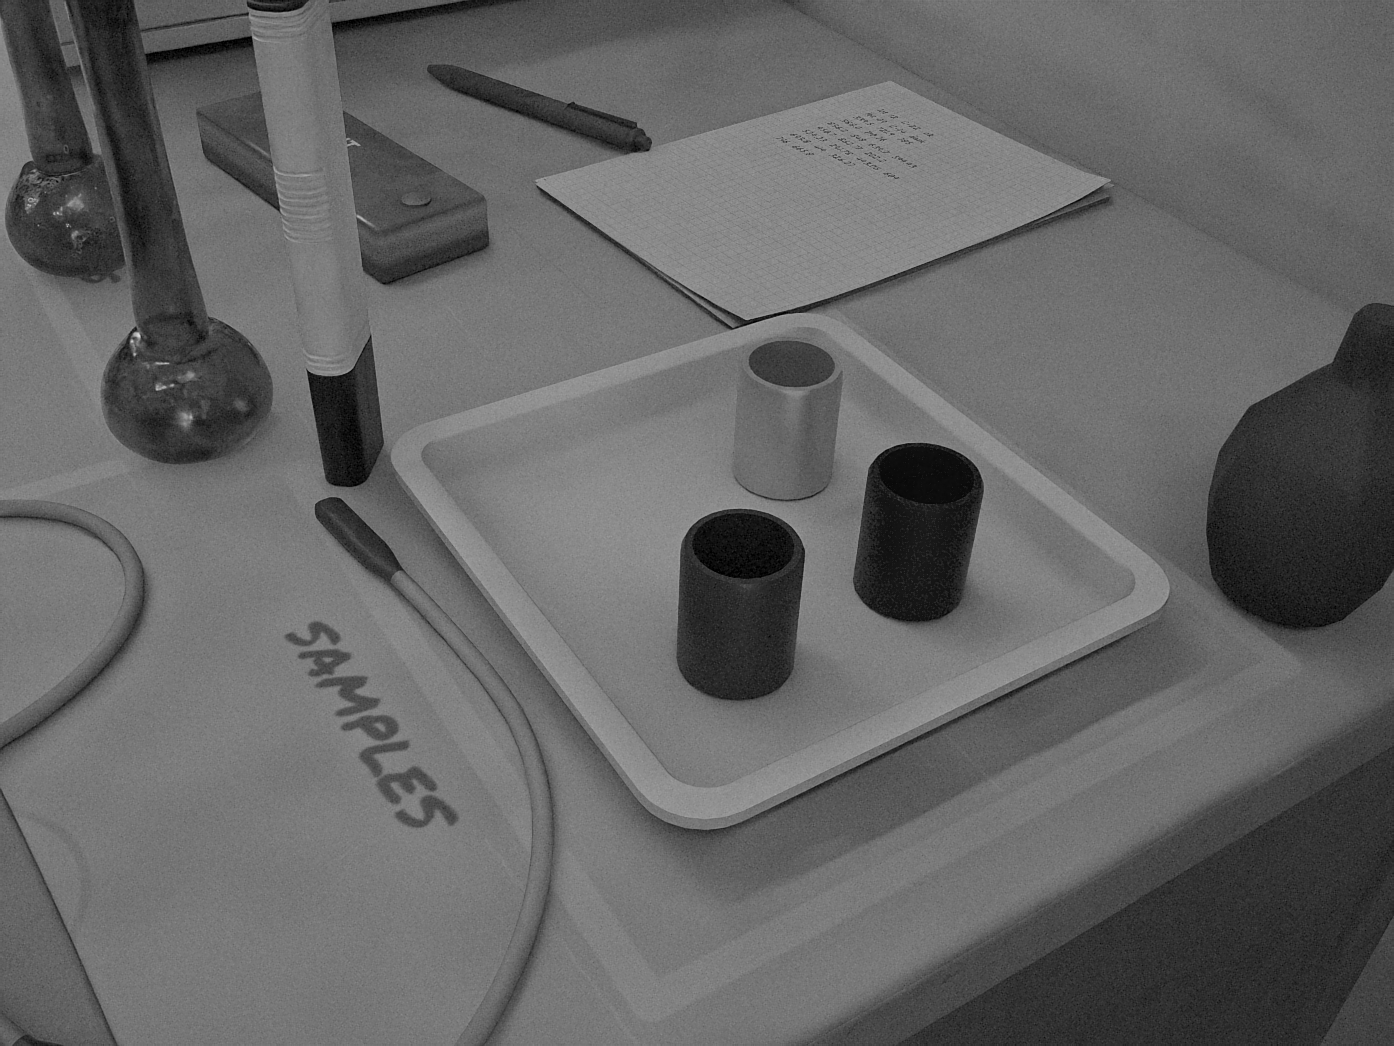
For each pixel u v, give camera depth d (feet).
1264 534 1.310
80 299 1.787
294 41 1.211
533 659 1.234
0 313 1.754
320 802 1.182
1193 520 1.521
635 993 1.054
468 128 2.227
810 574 1.410
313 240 1.327
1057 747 1.260
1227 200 2.086
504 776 1.211
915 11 2.530
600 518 1.466
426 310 1.797
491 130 2.224
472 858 1.143
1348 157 1.898
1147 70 2.136
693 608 1.226
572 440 1.549
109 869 1.122
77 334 1.724
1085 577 1.389
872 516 1.315
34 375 1.652
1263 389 1.727
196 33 2.363
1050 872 1.154
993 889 1.139
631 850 1.156
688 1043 1.024
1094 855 1.169
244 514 1.470
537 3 2.672
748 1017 1.042
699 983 1.063
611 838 1.164
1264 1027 2.069
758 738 1.238
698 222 1.978
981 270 1.932
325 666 1.304
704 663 1.253
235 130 2.005
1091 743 1.266
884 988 1.066
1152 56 2.120
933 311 1.843
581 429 1.554
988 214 2.030
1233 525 1.347
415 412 1.623
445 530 1.349
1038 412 1.670
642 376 1.572
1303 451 1.276
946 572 1.325
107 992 1.039
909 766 1.237
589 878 1.133
